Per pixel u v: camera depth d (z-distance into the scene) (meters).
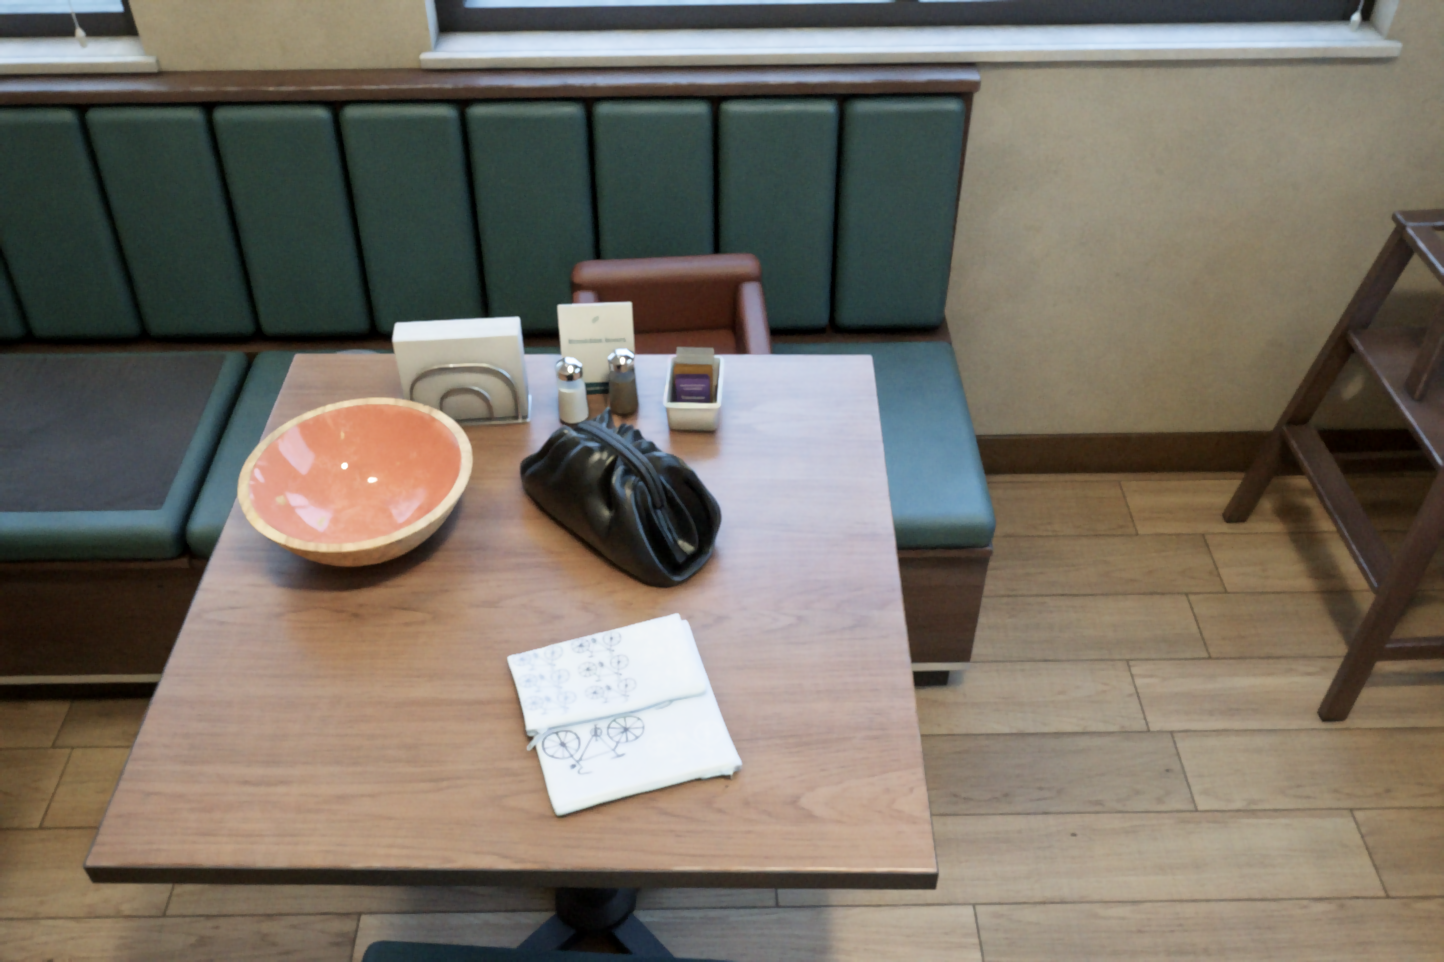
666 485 1.414
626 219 2.152
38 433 2.073
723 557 1.456
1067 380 2.524
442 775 1.245
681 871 1.170
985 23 2.122
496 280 2.213
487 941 1.926
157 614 2.065
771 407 1.650
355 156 2.086
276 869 1.176
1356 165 2.223
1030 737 2.189
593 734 1.271
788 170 2.107
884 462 1.572
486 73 2.063
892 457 2.017
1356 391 2.551
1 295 2.221
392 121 2.054
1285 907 1.957
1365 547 2.128
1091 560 2.491
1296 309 2.420
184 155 2.081
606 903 1.875
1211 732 2.194
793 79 2.040
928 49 2.060
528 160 2.093
